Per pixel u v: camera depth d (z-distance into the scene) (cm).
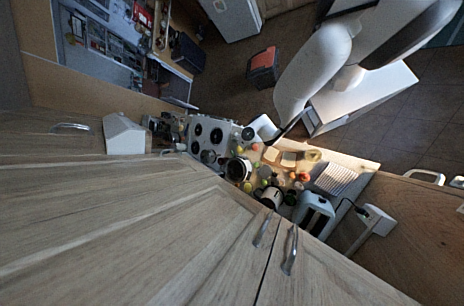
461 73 71.6
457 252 19.5
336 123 109.2
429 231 24.6
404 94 88.7
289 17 138.5
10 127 39.3
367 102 52.2
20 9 103.1
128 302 11.7
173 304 12.8
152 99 231.2
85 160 34.2
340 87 55.6
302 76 22.1
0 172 21.4
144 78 318.9
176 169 47.4
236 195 40.9
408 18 13.5
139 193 28.0
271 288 16.6
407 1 12.9
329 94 61.2
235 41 194.1
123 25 270.0
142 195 27.7
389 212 36.1
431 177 82.9
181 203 30.2
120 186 28.3
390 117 94.7
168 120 192.2
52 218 17.0
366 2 14.8
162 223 22.3
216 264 18.5
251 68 130.3
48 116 65.0
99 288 12.0
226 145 110.5
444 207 23.9
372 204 44.4
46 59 124.8
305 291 17.4
